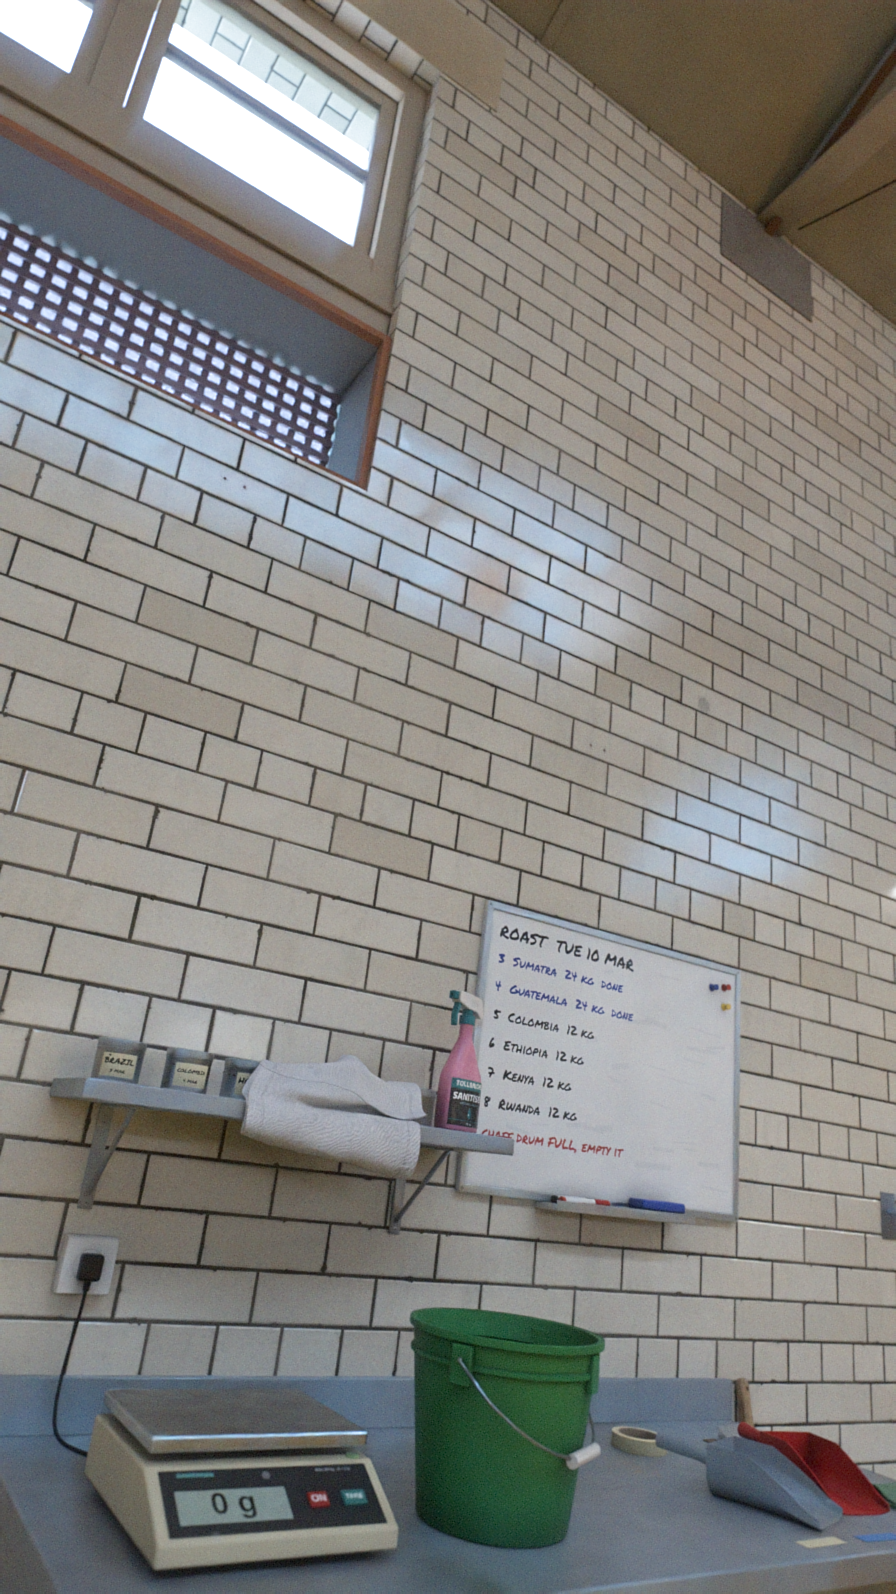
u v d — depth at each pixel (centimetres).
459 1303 196.5
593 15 315.7
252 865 195.8
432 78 289.9
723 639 293.3
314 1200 185.9
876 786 316.8
